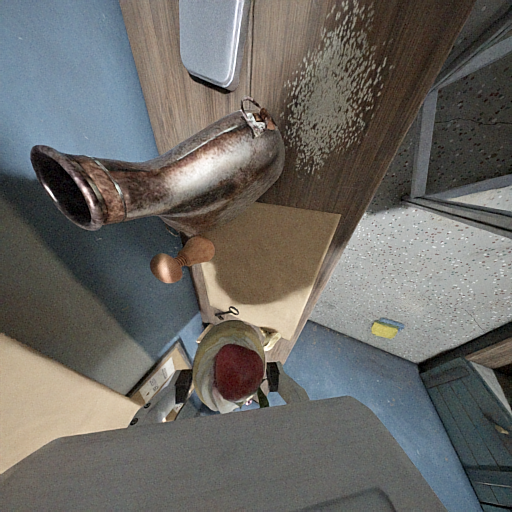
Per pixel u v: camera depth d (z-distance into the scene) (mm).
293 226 226
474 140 583
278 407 91
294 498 58
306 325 1475
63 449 67
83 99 174
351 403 96
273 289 319
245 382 108
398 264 923
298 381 1068
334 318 1381
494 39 312
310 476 63
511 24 282
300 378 1085
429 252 827
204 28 139
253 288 346
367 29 116
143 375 394
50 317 203
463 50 355
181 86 191
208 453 69
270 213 231
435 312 979
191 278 445
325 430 80
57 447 68
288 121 165
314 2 120
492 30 293
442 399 982
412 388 1099
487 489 703
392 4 107
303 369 1137
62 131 167
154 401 97
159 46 179
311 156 173
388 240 879
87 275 225
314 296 282
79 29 158
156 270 222
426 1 102
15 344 72
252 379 110
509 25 285
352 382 1095
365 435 79
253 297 364
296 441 75
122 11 176
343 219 193
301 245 237
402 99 126
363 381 1107
